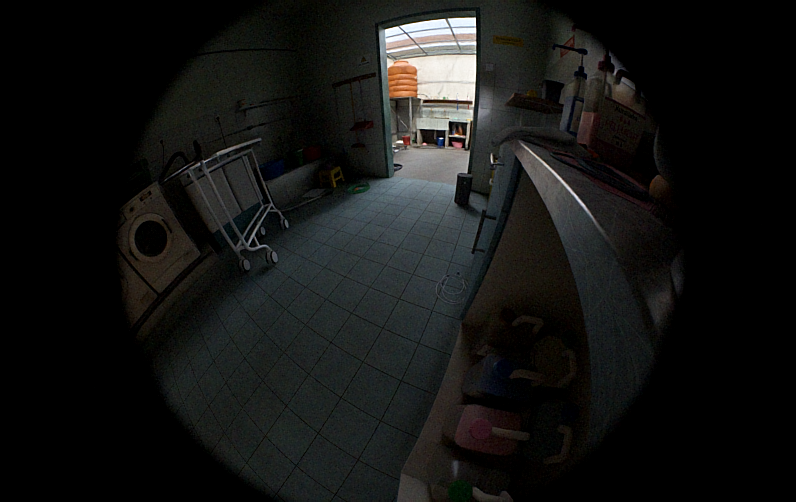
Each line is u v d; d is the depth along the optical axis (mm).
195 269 1054
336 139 2424
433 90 3917
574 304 412
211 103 1008
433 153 3753
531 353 478
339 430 479
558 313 465
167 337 600
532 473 193
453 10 799
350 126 2193
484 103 1391
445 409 478
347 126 2209
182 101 684
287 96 1877
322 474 318
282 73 1601
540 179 136
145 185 512
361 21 1109
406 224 1553
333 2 924
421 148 4263
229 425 371
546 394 398
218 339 716
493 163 467
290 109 2032
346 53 1461
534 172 156
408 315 909
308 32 1291
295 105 2072
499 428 245
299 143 2449
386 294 1018
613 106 177
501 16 684
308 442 419
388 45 2868
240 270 1122
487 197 1936
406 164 3043
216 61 754
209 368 562
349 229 1540
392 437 467
